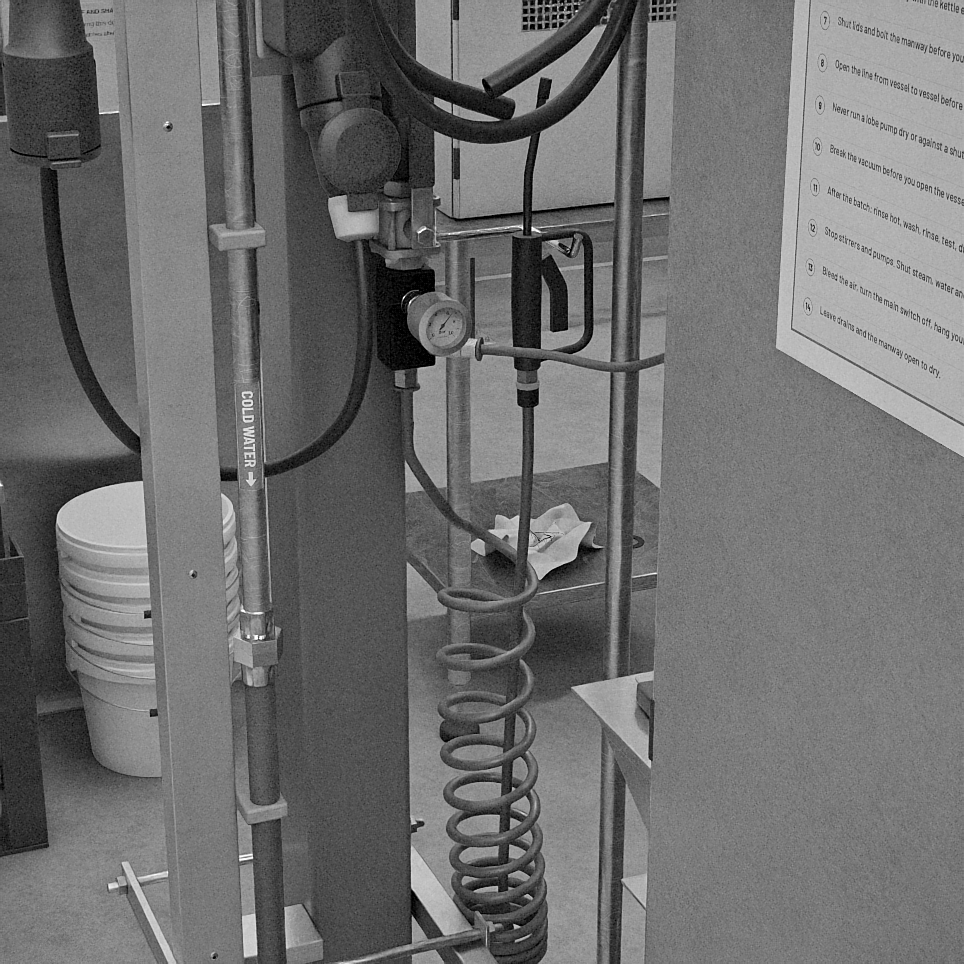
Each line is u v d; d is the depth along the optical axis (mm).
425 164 1654
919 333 1151
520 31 3318
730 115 1314
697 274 1385
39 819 3317
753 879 1434
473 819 3418
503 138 1580
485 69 3318
